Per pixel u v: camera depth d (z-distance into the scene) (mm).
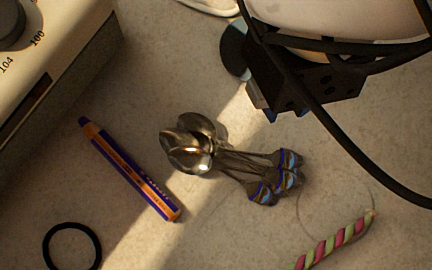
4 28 681
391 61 519
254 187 822
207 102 838
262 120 836
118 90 840
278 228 822
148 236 821
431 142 833
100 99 838
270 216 824
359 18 507
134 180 813
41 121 771
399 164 830
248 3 586
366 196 826
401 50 518
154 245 820
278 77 675
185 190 827
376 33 516
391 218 823
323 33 543
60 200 826
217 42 846
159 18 849
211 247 820
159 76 841
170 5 851
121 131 834
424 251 819
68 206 825
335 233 817
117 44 816
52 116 789
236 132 834
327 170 829
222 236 821
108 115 836
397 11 496
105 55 806
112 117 836
